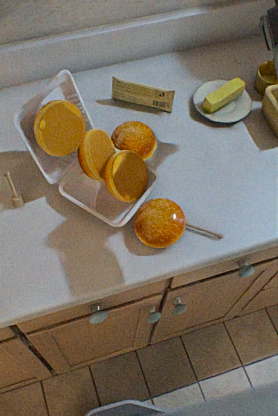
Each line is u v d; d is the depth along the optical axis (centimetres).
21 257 82.3
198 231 85.5
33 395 157.7
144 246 83.8
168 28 102.3
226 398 15.4
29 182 90.3
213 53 109.3
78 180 89.5
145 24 99.3
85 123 88.2
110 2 93.8
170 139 96.2
